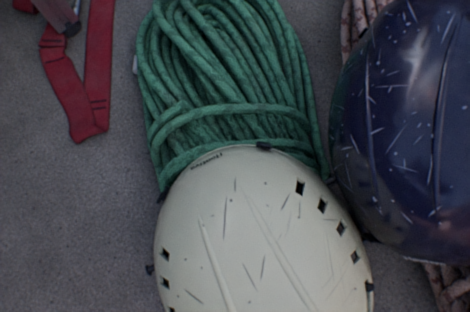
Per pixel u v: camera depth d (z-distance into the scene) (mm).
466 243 307
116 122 578
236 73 506
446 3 308
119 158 557
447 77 285
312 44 583
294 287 296
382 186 314
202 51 499
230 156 367
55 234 529
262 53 518
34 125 593
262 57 517
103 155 561
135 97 588
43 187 555
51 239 527
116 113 583
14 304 503
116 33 635
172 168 464
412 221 309
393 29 320
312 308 295
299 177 353
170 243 334
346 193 362
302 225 312
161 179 480
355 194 344
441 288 430
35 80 622
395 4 341
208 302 303
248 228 305
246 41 546
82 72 616
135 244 511
